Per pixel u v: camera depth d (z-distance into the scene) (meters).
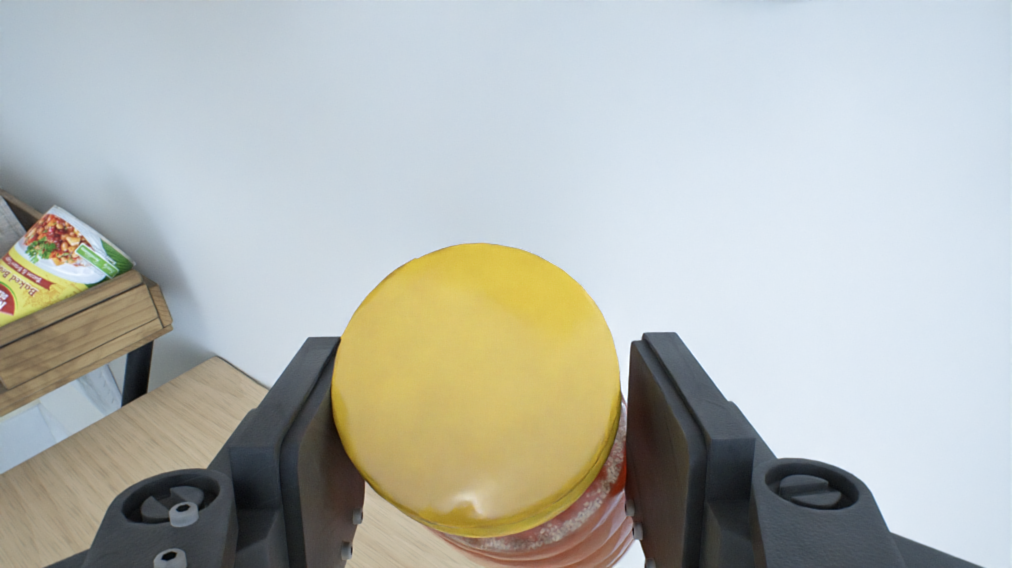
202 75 0.457
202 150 0.506
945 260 0.213
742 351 0.276
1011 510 0.234
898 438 0.249
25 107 0.727
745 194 0.245
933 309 0.221
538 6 0.266
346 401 0.099
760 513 0.072
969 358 0.221
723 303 0.272
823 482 0.078
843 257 0.233
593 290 0.314
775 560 0.065
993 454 0.230
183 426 0.595
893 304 0.229
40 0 0.575
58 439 1.658
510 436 0.096
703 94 0.239
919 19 0.189
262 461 0.081
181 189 0.561
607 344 0.100
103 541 0.068
